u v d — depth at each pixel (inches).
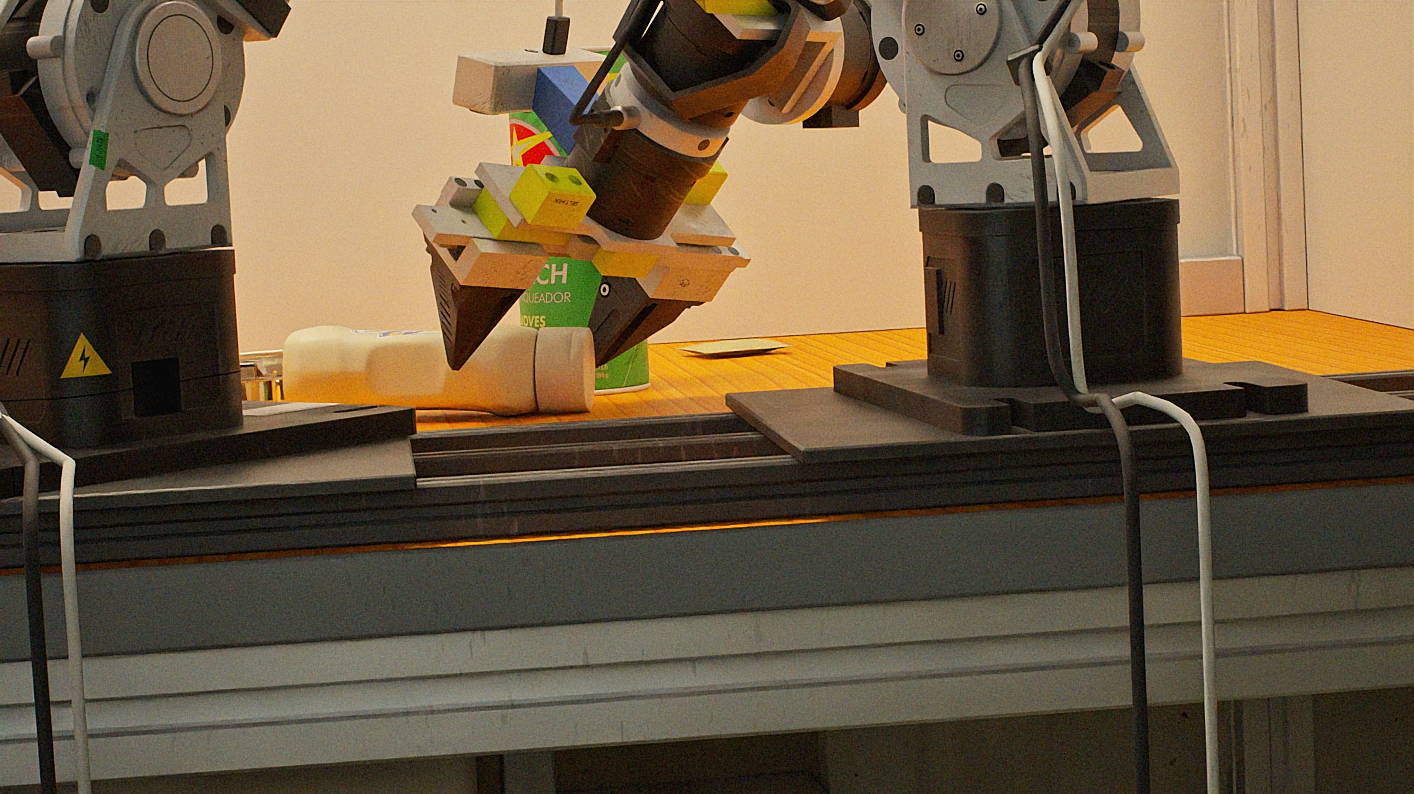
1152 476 43.75
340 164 75.51
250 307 75.57
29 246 44.09
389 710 43.01
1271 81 76.62
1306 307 76.85
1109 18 46.35
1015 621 43.63
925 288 47.67
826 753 102.75
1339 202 73.95
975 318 45.63
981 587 43.13
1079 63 45.97
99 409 43.79
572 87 58.49
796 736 108.41
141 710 42.80
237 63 46.12
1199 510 41.38
